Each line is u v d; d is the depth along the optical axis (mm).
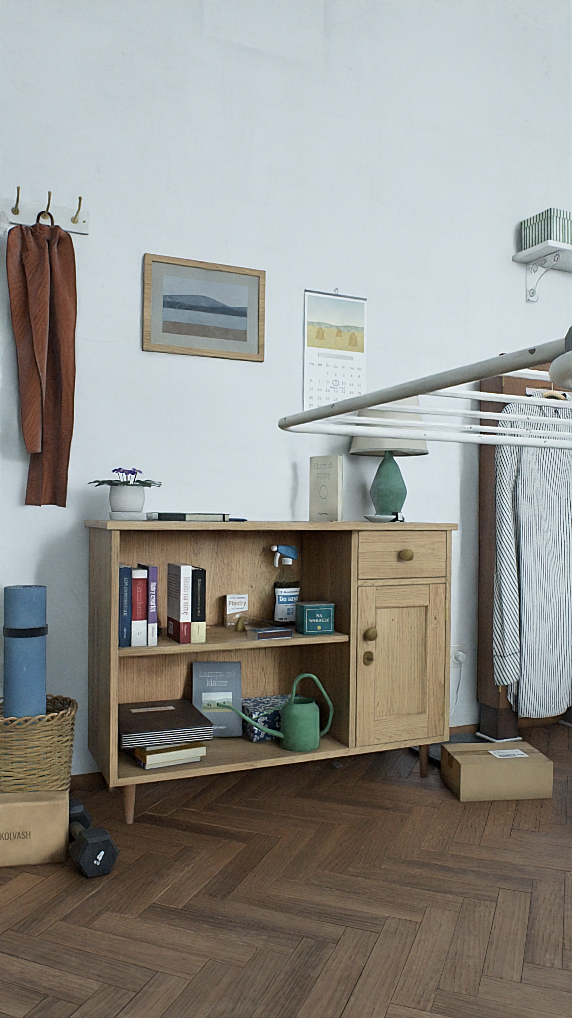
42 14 2172
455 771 2175
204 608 2041
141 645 1967
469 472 2801
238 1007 1216
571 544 2751
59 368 2128
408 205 2694
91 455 2235
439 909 1536
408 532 2256
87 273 2230
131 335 2284
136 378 2290
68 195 2206
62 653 2199
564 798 2153
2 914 1489
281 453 2488
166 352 2316
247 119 2440
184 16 2351
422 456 2715
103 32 2246
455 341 2776
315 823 1972
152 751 1992
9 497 2139
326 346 2547
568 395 2755
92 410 2236
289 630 2136
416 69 2712
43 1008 1201
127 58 2277
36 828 1703
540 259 2850
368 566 2199
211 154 2389
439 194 2750
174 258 2315
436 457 2740
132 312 2285
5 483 2135
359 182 2612
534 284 2934
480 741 2627
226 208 2410
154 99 2312
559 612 2744
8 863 1690
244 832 1910
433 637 2292
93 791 2177
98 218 2243
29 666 1952
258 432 2454
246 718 2114
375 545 2209
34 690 1960
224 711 2272
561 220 2753
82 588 2223
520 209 2907
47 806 1709
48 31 2180
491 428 688
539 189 2948
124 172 2274
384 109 2655
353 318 2591
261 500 2458
